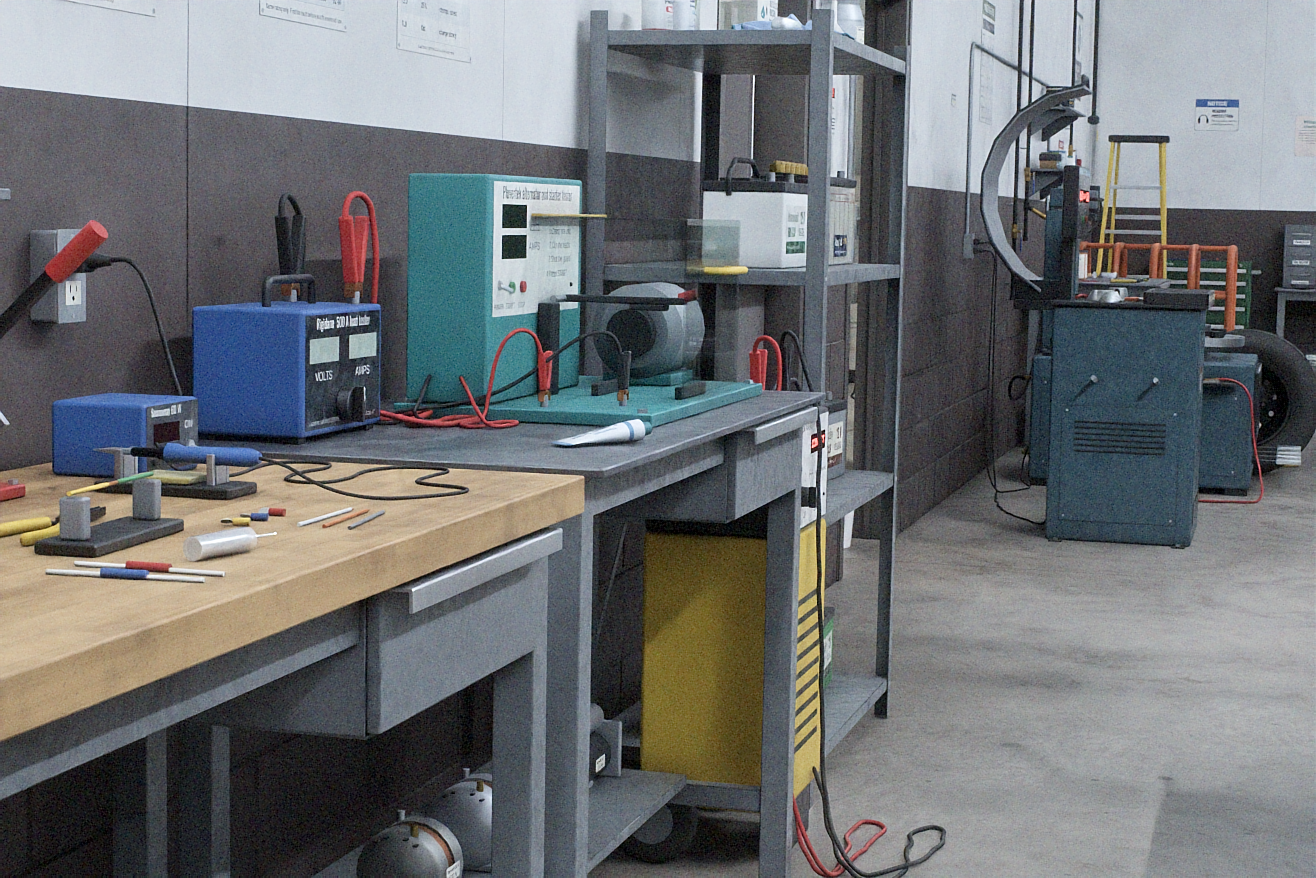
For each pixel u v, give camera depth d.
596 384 3.459
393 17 3.595
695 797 3.959
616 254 4.831
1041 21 12.277
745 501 3.458
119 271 2.796
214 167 3.028
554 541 2.472
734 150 6.589
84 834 2.768
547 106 4.347
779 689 3.886
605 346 3.695
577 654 2.706
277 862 3.314
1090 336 8.337
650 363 3.675
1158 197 15.632
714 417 3.364
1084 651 6.243
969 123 9.754
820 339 4.417
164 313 2.913
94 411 2.457
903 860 4.165
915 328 8.641
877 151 8.217
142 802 2.702
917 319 8.694
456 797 3.325
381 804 3.692
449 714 3.977
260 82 3.149
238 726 2.133
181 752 2.873
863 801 4.586
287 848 3.346
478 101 3.983
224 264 3.070
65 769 1.584
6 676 1.425
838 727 4.816
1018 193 11.610
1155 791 4.705
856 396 8.335
